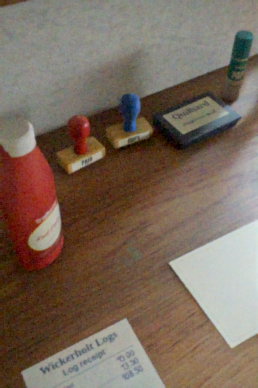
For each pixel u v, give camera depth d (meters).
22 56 0.519
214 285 0.458
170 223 0.510
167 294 0.451
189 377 0.399
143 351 0.413
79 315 0.436
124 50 0.591
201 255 0.481
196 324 0.431
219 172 0.564
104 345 0.416
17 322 0.431
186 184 0.550
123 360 0.407
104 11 0.537
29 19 0.494
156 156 0.582
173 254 0.483
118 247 0.488
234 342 0.419
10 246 0.487
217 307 0.442
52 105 0.588
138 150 0.589
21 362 0.406
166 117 0.607
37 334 0.423
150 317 0.435
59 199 0.532
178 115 0.610
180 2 0.589
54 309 0.440
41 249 0.443
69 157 0.550
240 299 0.448
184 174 0.561
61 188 0.543
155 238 0.496
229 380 0.398
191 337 0.423
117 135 0.578
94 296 0.449
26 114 0.576
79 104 0.611
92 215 0.517
